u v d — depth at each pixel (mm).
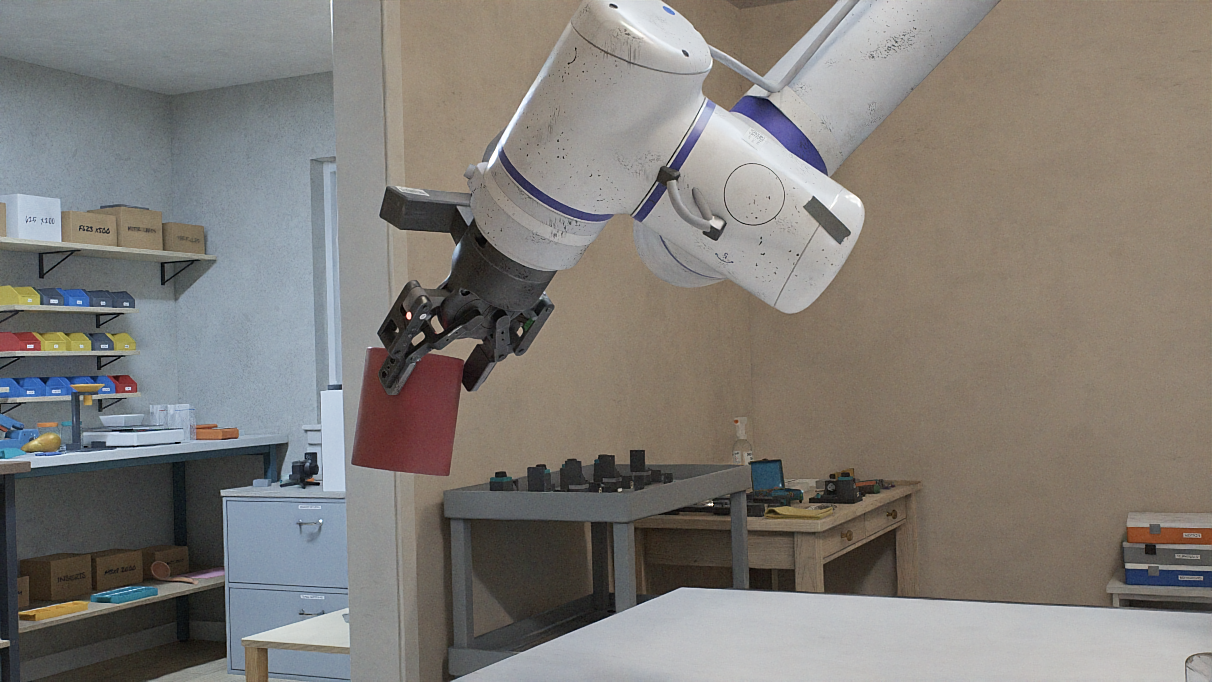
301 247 5729
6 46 5083
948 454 4556
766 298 963
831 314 4730
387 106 2832
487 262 991
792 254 927
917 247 4599
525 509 2823
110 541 5647
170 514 5964
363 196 2852
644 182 922
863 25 1086
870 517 4086
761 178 922
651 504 2817
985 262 4501
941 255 4564
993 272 4490
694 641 1333
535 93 933
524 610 3307
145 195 5891
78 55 5257
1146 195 4284
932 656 1234
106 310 5441
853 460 4698
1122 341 4317
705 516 3673
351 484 2868
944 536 4563
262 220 5819
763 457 4840
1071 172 4382
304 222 5721
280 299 5778
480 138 3189
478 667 2874
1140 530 3986
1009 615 1416
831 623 1403
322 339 5747
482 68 3208
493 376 3208
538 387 3409
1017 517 4459
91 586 5231
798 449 4784
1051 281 4410
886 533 4649
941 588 4568
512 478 3186
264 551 5179
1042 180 4421
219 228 5922
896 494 4221
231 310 5895
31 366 5311
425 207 1027
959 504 4541
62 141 5487
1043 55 4418
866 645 1290
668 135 913
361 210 2854
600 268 3758
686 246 954
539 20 3478
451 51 3085
